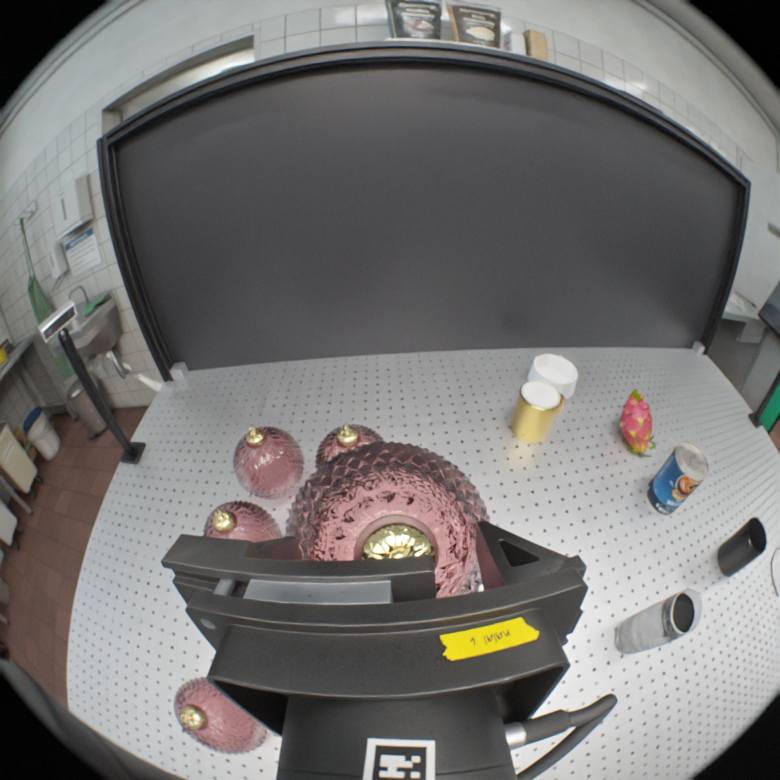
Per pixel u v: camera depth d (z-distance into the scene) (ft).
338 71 1.210
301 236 1.960
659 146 1.353
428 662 0.166
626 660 0.810
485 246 2.078
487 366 2.485
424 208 1.893
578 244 2.040
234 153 1.494
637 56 1.828
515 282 2.264
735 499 1.268
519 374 2.403
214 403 2.254
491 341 2.607
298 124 1.439
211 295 2.156
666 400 2.104
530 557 0.350
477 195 1.833
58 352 3.531
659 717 0.450
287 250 2.014
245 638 0.181
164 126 1.199
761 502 1.144
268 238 1.938
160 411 2.195
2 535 1.969
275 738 0.661
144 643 0.871
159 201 1.581
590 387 2.264
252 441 1.434
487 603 0.203
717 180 1.360
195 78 4.587
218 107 1.232
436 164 1.692
